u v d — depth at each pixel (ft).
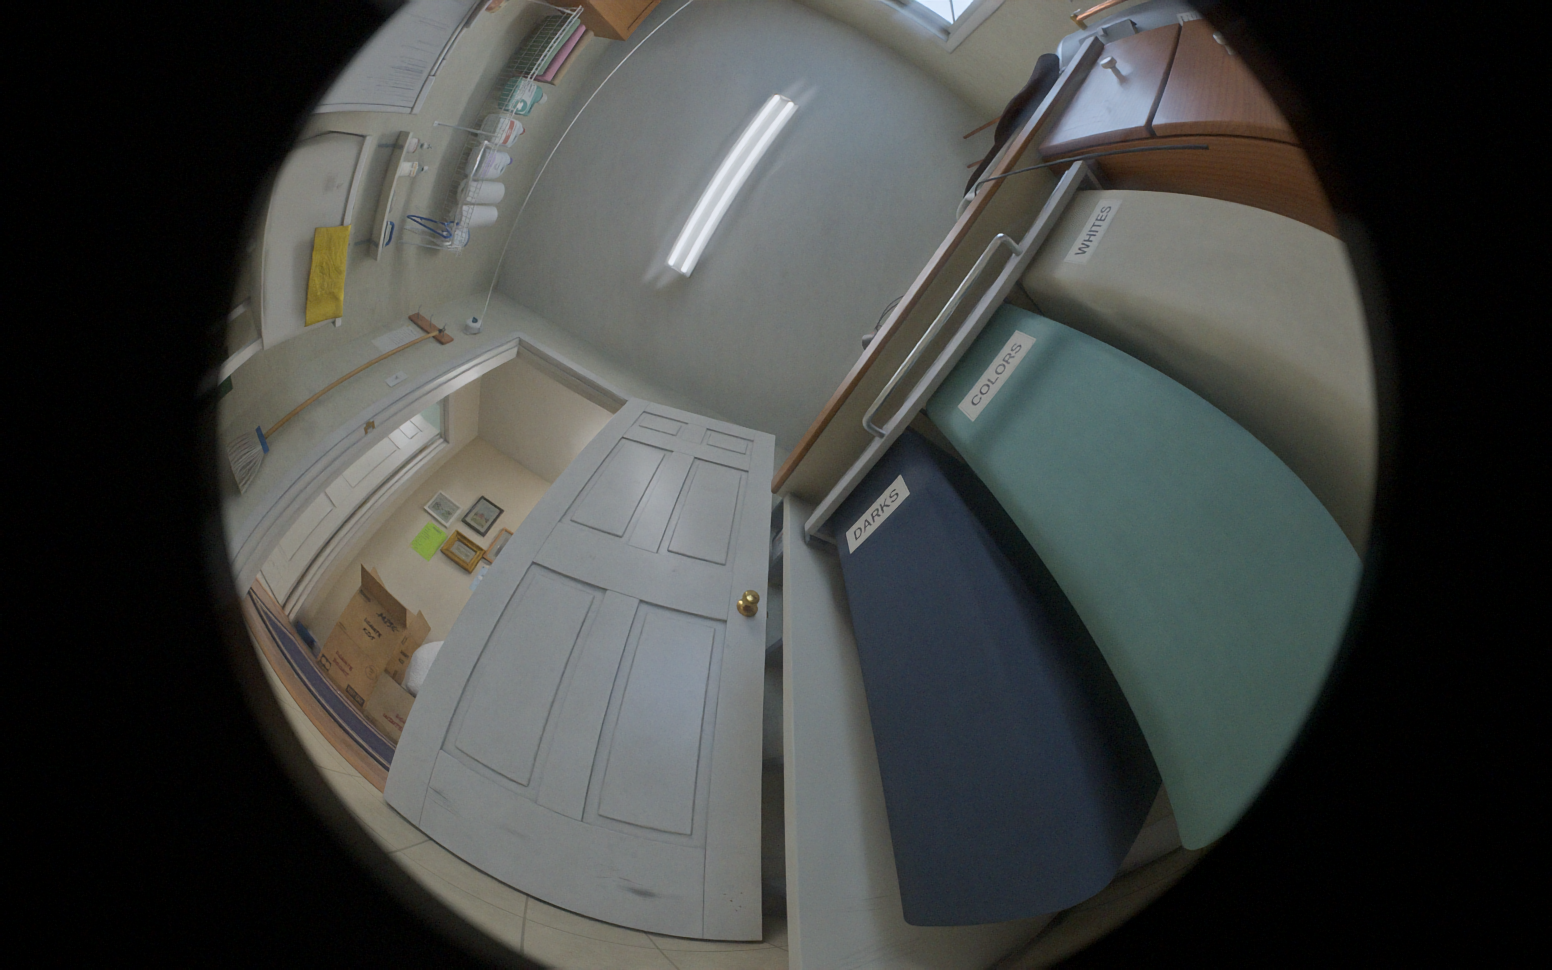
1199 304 0.431
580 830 0.891
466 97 1.657
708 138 4.750
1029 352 1.029
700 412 7.108
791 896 0.377
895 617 1.048
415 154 1.556
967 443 1.160
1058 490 0.741
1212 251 0.369
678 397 7.050
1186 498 0.401
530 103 2.629
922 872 0.349
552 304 6.060
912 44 3.318
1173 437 0.472
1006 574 0.899
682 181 5.143
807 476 2.068
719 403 7.385
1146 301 0.619
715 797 1.478
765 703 3.022
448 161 2.288
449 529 5.206
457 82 1.269
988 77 3.156
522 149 3.715
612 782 1.321
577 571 2.690
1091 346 0.789
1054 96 0.923
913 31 2.943
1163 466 0.480
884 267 6.089
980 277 1.514
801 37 3.645
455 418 6.098
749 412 7.511
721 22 3.333
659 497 3.962
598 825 0.998
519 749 1.181
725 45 3.675
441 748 0.778
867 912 0.329
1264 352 0.241
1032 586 0.958
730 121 4.603
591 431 7.601
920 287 1.547
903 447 1.514
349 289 1.620
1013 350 1.108
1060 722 0.451
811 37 3.646
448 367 3.427
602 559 2.925
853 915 0.317
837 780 0.796
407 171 1.541
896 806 0.573
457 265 4.008
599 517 3.359
